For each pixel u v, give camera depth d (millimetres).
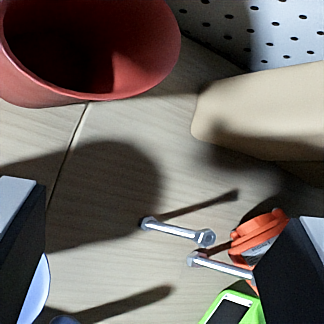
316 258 52
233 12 222
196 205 279
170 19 152
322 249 53
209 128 254
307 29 218
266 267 67
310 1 181
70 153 216
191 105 274
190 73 273
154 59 161
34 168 202
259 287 67
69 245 215
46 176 206
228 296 294
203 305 290
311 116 186
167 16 151
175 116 264
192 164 276
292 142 232
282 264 61
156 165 255
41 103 165
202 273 287
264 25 230
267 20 222
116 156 235
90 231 225
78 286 218
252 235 273
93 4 161
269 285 63
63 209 213
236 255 268
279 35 239
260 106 222
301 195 376
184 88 269
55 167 210
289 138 221
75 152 218
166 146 260
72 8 165
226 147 290
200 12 232
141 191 248
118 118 235
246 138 242
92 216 225
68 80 208
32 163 201
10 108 191
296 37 235
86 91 195
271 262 66
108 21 174
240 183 310
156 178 255
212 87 265
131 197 243
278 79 214
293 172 348
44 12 164
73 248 217
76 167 218
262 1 198
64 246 213
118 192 237
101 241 229
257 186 325
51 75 201
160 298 260
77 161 219
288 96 206
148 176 251
